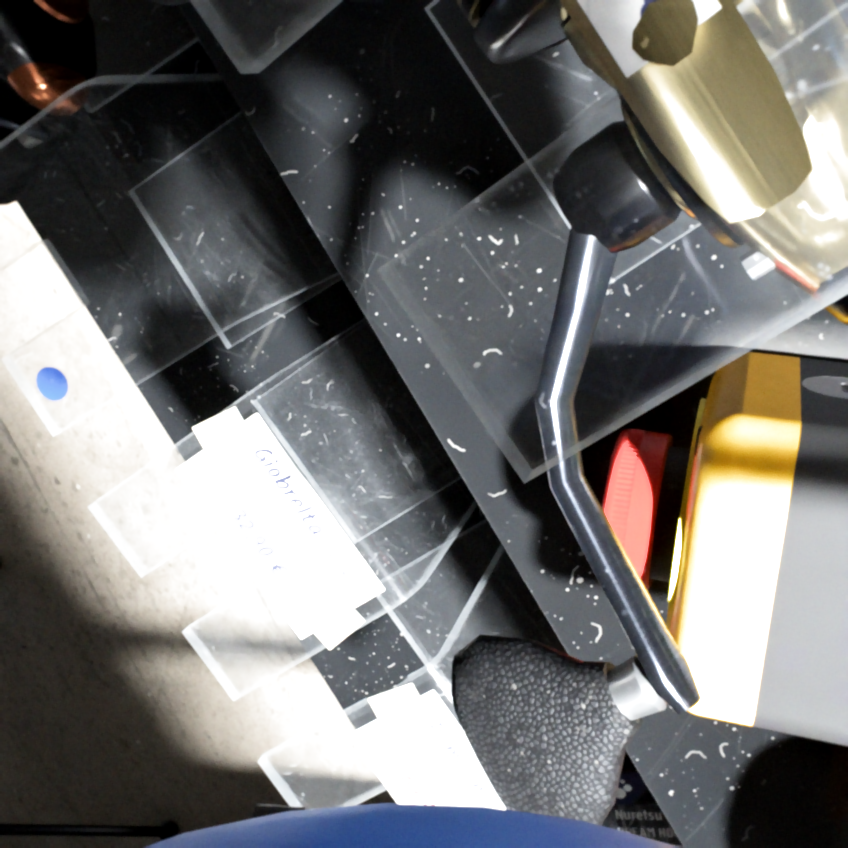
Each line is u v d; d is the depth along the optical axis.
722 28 0.111
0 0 0.391
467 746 0.395
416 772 0.403
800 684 0.259
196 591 1.602
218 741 1.670
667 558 0.280
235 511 0.391
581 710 0.197
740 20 0.109
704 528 0.256
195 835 0.067
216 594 1.595
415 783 0.405
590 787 0.199
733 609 0.258
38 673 1.720
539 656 0.202
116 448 1.565
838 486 0.244
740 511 0.251
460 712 0.209
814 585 0.252
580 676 0.199
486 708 0.205
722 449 0.249
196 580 1.596
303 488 0.381
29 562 1.662
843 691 0.257
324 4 0.126
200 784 1.703
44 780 1.780
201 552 1.580
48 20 0.406
